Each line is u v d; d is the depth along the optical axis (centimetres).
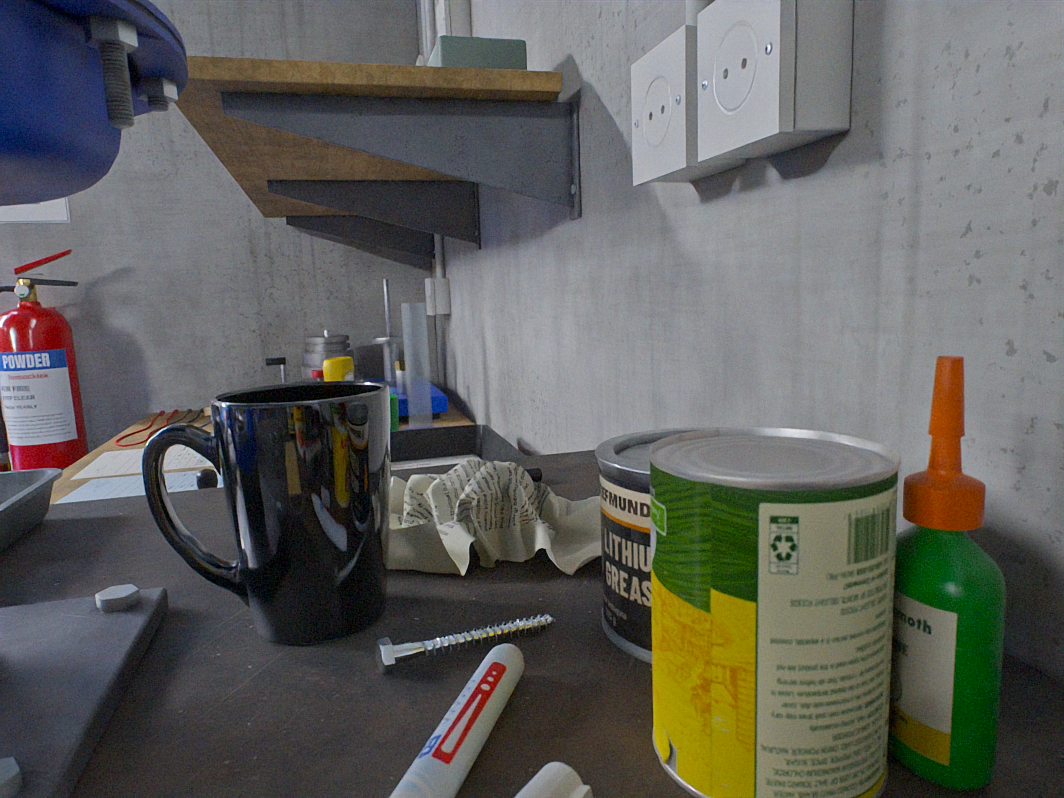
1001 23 29.4
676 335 59.2
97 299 172.3
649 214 62.3
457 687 29.1
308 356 171.3
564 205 79.0
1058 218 27.7
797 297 43.6
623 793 22.6
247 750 25.5
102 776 24.4
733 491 20.0
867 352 38.2
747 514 19.9
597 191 73.6
